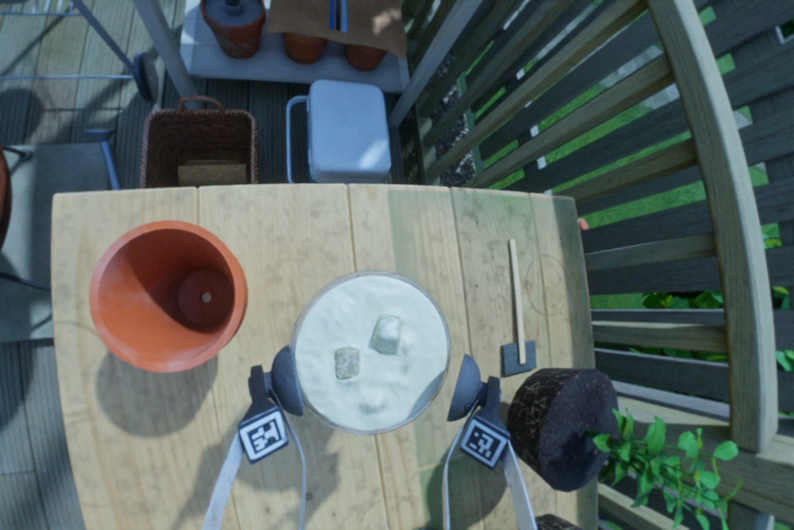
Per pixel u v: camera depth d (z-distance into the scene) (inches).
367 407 5.81
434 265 11.80
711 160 10.60
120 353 5.21
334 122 27.98
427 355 6.52
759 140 15.36
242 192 9.40
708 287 19.44
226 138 32.44
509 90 38.22
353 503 9.64
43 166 25.09
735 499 9.89
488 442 4.74
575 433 8.58
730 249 10.32
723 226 10.49
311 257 10.09
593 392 9.13
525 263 13.62
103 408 7.15
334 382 5.71
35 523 21.99
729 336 10.53
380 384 6.04
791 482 8.17
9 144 24.58
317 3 27.49
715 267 18.89
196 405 8.21
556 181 33.29
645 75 13.23
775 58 13.68
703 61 10.29
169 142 29.39
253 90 36.29
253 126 28.66
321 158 27.17
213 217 8.98
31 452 23.04
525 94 21.77
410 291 6.54
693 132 11.15
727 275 10.49
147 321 6.51
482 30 25.17
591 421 8.98
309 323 5.70
